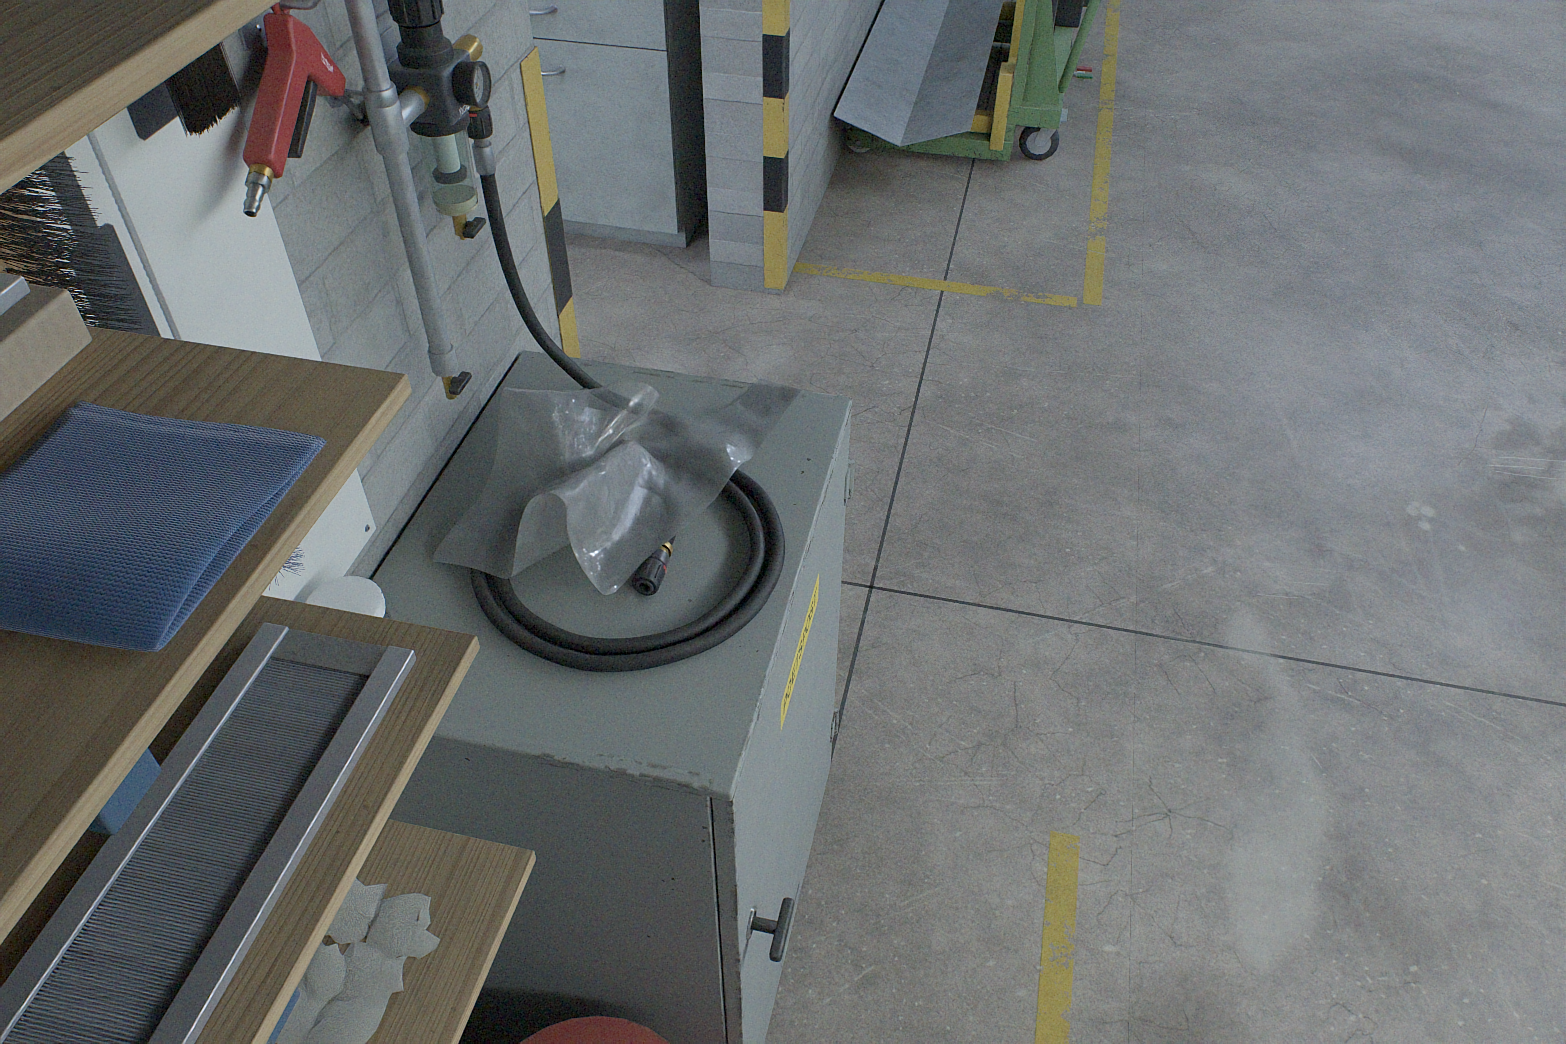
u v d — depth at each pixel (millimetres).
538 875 1227
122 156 785
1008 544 2506
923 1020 1774
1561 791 2067
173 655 436
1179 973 1827
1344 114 4004
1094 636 2322
